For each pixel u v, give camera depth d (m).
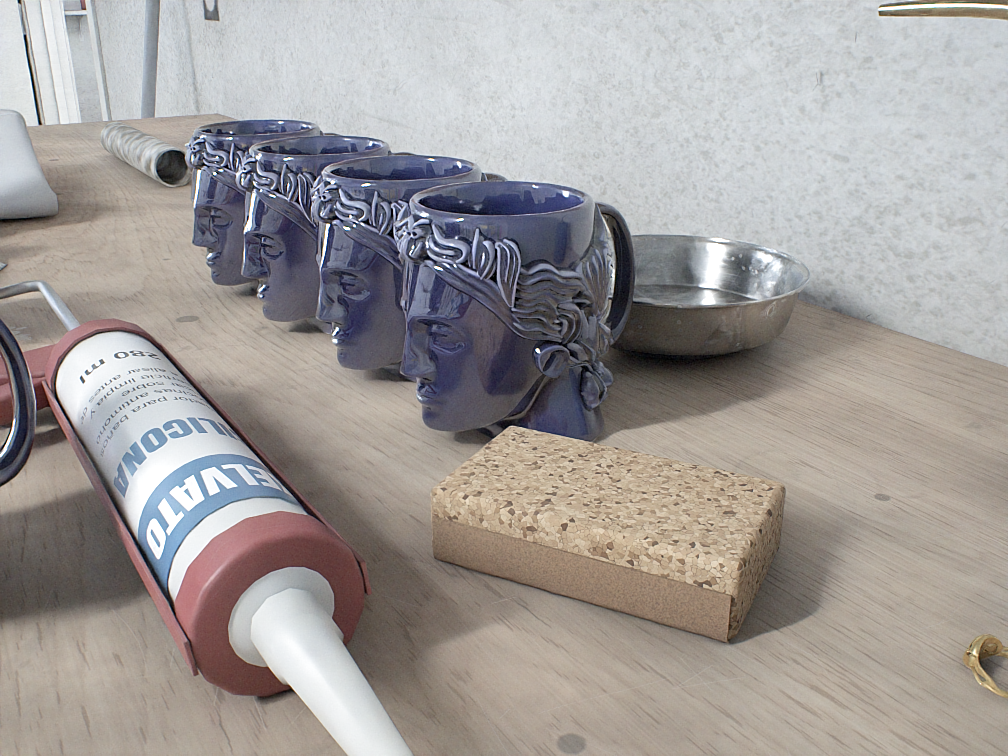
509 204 0.454
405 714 0.277
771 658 0.300
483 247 0.382
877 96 0.570
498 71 0.897
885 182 0.577
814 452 0.431
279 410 0.476
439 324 0.404
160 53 1.845
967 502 0.389
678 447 0.437
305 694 0.244
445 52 0.969
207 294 0.656
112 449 0.347
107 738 0.269
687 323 0.501
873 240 0.592
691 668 0.295
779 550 0.357
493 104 0.915
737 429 0.454
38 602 0.328
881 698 0.283
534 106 0.860
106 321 0.440
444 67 0.977
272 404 0.483
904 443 0.440
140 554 0.302
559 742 0.267
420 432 0.452
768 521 0.323
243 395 0.494
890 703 0.281
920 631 0.312
